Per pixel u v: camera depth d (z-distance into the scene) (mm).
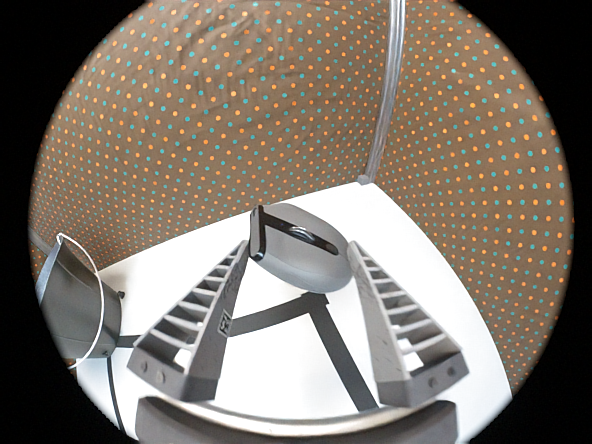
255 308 245
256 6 69
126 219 234
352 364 174
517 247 93
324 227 125
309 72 196
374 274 82
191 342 190
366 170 451
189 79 133
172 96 139
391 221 365
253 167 317
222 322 61
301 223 117
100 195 154
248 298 257
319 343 203
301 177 390
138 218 254
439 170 238
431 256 287
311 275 89
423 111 209
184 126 189
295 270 89
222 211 369
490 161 120
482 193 156
